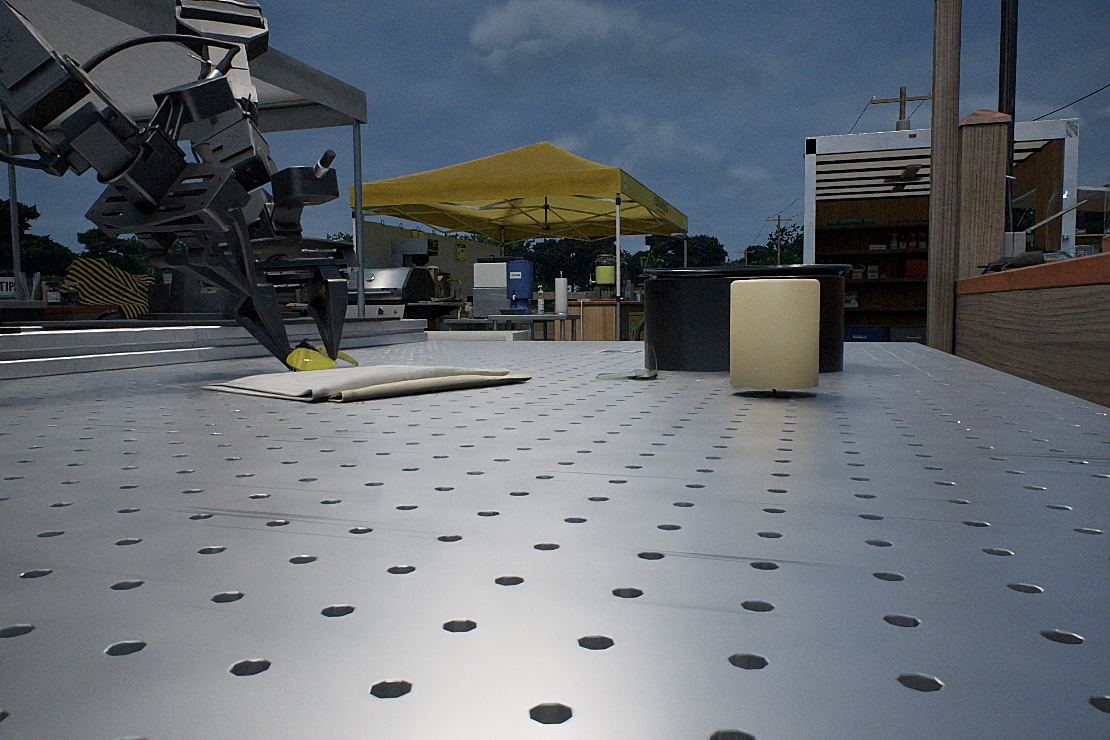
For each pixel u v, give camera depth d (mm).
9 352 704
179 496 251
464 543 198
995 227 1788
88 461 311
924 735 108
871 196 10699
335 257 808
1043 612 150
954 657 131
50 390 598
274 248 748
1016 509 225
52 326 1049
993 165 1781
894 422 395
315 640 140
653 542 197
